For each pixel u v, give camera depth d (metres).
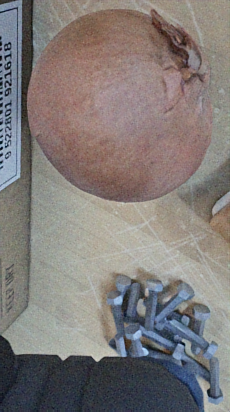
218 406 0.325
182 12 0.218
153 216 0.277
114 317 0.308
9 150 0.268
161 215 0.274
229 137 0.235
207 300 0.288
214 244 0.267
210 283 0.281
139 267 0.299
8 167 0.273
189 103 0.183
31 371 0.066
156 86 0.175
